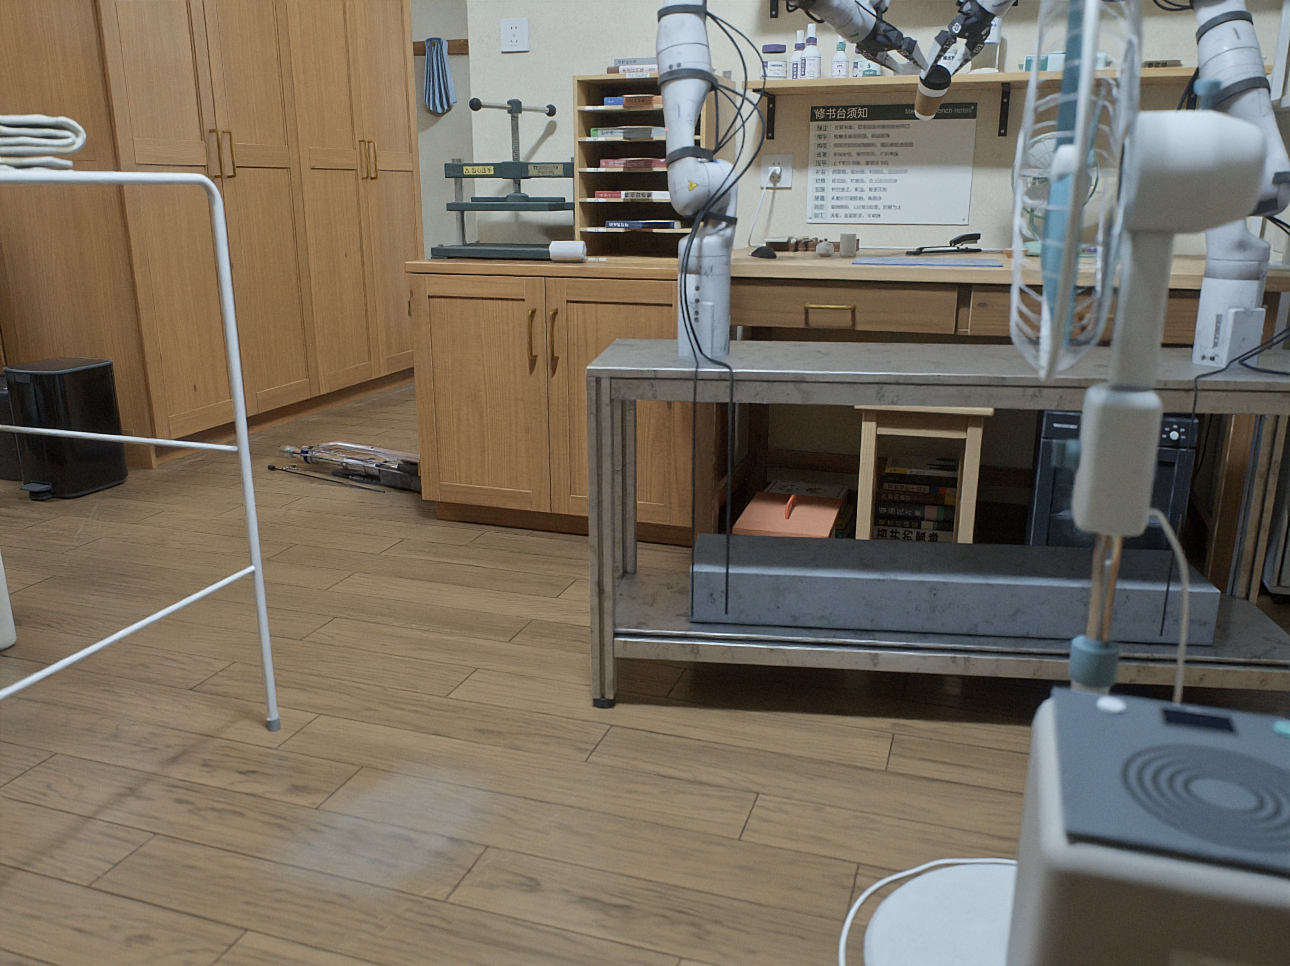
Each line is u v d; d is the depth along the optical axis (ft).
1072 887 2.256
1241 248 5.463
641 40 9.291
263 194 12.692
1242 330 5.571
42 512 9.939
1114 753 2.561
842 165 9.010
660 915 4.435
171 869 4.733
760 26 8.942
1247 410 5.300
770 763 5.606
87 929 4.348
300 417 13.985
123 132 10.581
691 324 5.668
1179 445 7.056
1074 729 2.675
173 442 5.643
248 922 4.392
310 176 13.473
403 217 15.679
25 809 5.188
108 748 5.755
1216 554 6.961
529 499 9.191
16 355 11.656
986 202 8.737
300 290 13.504
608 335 8.574
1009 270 6.836
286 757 5.666
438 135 18.563
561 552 8.845
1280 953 2.145
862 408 7.618
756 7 8.912
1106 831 2.251
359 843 4.923
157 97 10.993
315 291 13.781
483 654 6.916
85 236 10.925
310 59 13.306
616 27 9.331
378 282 15.155
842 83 8.179
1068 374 5.411
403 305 15.893
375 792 5.338
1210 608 5.810
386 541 9.122
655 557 8.725
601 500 5.858
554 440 8.961
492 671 6.673
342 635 7.209
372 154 14.733
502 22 9.619
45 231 11.077
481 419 9.158
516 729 5.959
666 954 4.213
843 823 5.076
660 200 8.549
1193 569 6.113
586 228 8.814
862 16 6.564
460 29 17.926
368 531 9.387
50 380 9.997
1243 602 6.491
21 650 6.974
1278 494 7.645
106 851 4.861
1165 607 5.512
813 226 9.237
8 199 11.124
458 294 8.890
